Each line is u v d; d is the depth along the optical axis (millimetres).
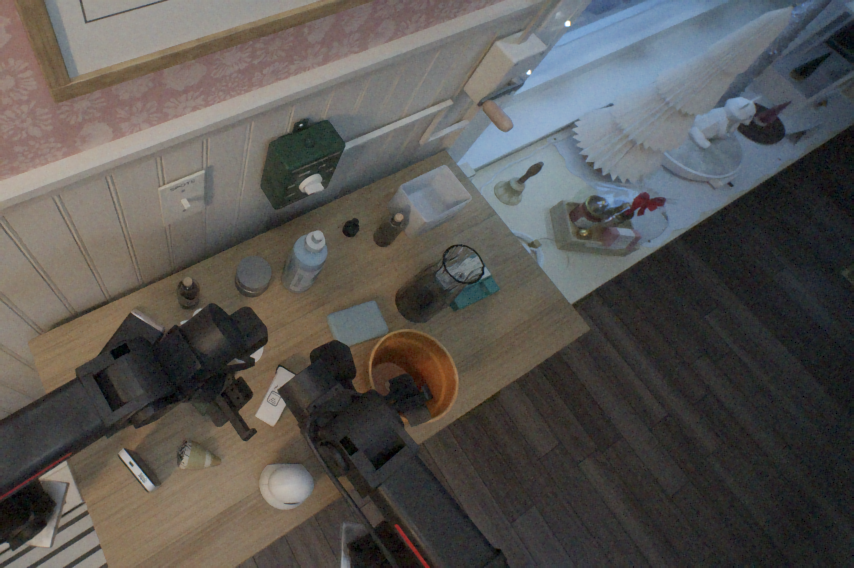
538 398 1797
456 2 693
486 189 1450
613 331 1944
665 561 1603
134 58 471
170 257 940
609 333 1939
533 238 1391
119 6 416
